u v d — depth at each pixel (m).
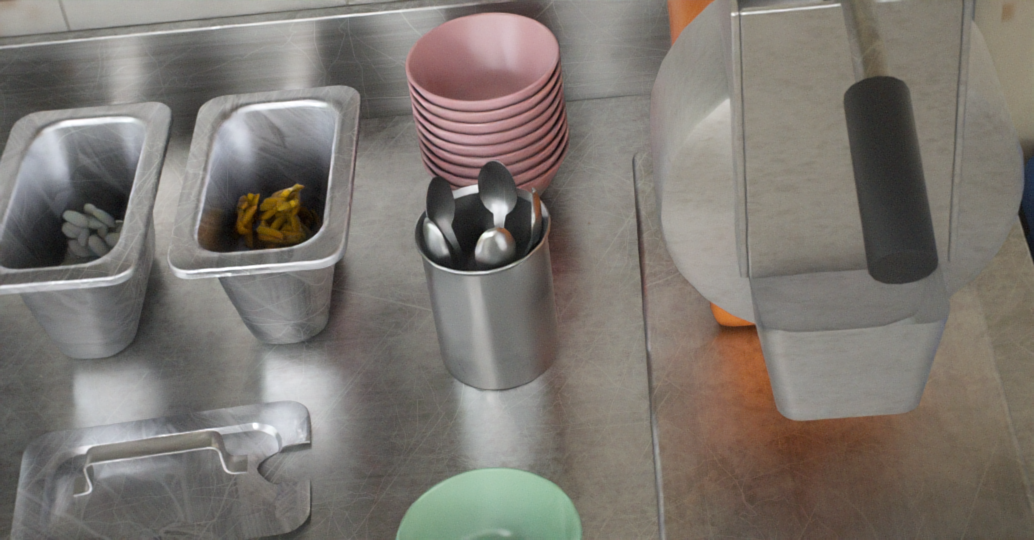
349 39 1.312
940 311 0.897
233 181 1.213
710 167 0.879
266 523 1.067
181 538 1.065
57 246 1.225
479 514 1.029
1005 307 1.137
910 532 0.977
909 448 1.020
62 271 1.107
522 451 1.092
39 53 1.321
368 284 1.219
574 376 1.134
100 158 1.237
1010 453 1.009
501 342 1.105
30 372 1.191
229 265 1.094
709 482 1.018
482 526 1.031
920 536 0.974
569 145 1.306
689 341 1.102
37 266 1.189
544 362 1.133
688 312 1.121
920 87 0.814
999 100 0.869
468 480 1.024
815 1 0.873
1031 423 1.064
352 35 1.310
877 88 0.715
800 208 0.860
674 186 0.887
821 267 0.884
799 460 1.023
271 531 1.062
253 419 1.131
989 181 0.883
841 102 0.820
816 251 0.877
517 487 1.023
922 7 0.787
